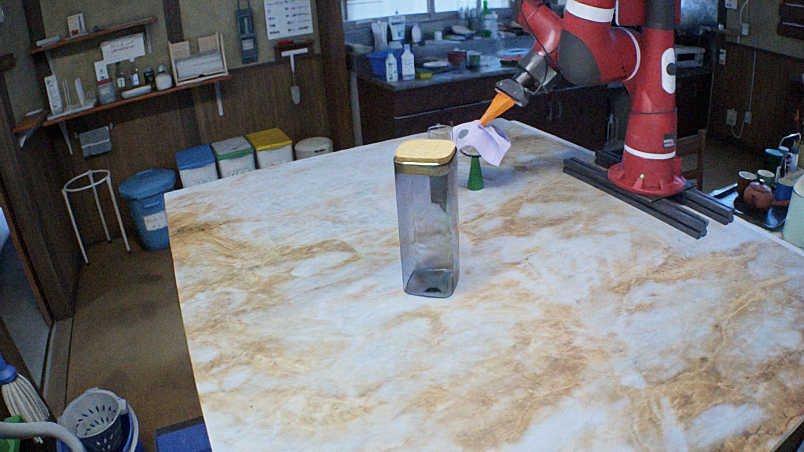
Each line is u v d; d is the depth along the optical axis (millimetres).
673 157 1208
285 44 3344
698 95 4265
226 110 3415
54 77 2654
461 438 678
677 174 1237
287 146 3270
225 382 797
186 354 2252
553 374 772
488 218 1248
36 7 2543
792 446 1482
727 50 4020
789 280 908
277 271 1094
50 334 2380
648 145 1188
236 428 709
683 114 4250
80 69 2843
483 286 999
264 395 770
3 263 3128
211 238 1248
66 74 2808
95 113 3000
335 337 890
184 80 3108
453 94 3141
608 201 1290
